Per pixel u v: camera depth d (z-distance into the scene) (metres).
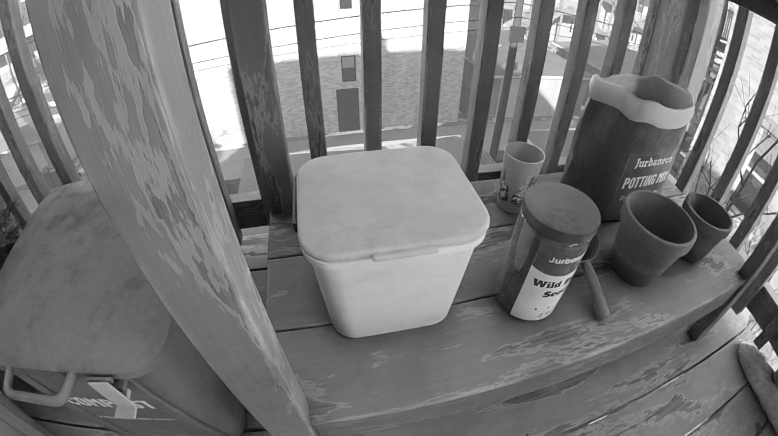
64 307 0.293
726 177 0.675
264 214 0.886
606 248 0.626
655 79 0.624
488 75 0.713
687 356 0.655
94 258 0.349
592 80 0.600
